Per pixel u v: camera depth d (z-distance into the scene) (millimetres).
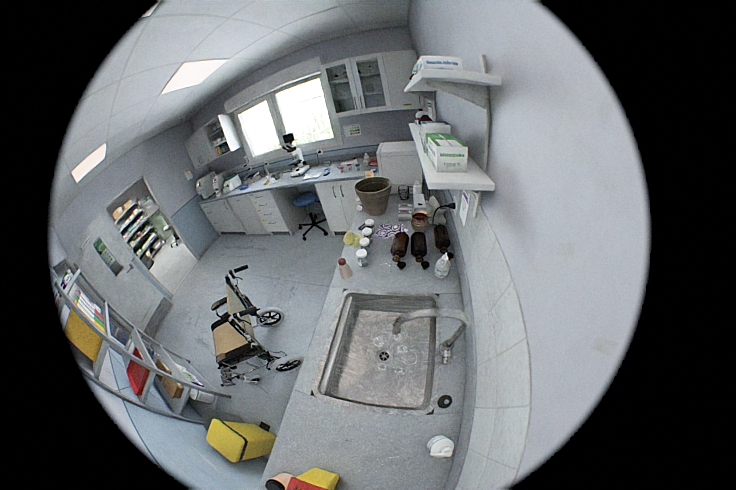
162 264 3214
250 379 1129
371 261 982
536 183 232
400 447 302
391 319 891
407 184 1369
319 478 188
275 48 1222
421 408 454
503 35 127
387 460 267
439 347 558
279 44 1153
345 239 1154
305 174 2276
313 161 2555
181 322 1808
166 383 622
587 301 87
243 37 738
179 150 2295
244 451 448
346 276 917
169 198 2264
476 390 342
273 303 1938
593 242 90
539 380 128
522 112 215
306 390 527
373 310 950
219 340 1099
